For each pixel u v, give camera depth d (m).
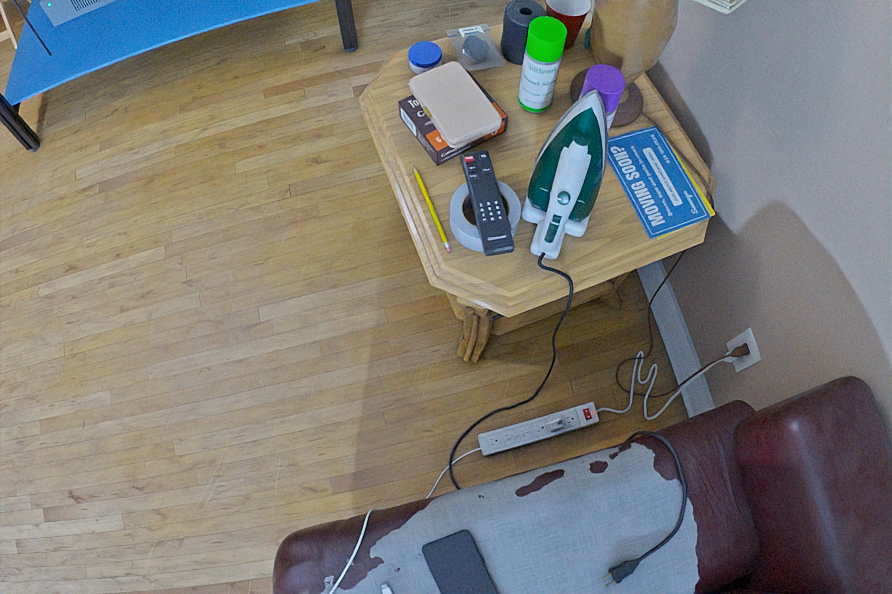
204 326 1.559
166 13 1.703
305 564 0.783
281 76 1.872
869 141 0.677
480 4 1.991
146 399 1.482
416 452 1.443
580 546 0.791
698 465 0.831
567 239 1.011
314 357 1.530
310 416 1.474
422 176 1.055
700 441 0.851
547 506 0.814
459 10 1.979
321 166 1.738
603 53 0.944
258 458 1.432
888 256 0.693
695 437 0.858
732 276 1.172
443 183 1.050
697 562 0.775
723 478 0.821
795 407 0.703
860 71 0.649
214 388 1.497
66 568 1.291
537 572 0.778
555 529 0.801
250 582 1.313
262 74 1.877
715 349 1.312
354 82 1.855
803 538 0.654
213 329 1.556
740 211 1.084
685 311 1.432
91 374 1.503
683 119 1.206
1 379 1.488
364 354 1.534
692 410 1.455
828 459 0.652
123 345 1.536
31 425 1.440
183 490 1.395
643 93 1.131
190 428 1.456
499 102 1.116
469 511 0.820
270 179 1.724
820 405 0.689
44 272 1.619
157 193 1.714
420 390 1.500
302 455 1.438
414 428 1.465
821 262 0.863
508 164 1.064
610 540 0.793
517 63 1.144
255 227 1.667
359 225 1.666
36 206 1.709
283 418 1.471
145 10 1.717
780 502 0.710
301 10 1.991
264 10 1.683
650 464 0.838
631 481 0.825
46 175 1.754
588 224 1.021
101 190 1.724
